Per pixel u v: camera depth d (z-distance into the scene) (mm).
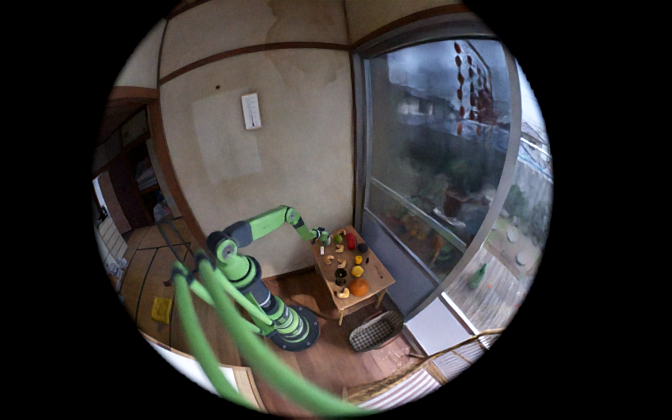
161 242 1615
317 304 1091
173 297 879
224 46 489
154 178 1860
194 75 499
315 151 949
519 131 137
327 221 1225
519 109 111
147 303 593
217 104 633
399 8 283
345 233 1145
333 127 920
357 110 896
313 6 505
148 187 1836
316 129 891
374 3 360
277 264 1255
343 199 1185
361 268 842
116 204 1267
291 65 677
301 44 623
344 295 703
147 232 1766
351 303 672
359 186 1155
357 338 776
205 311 885
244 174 852
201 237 886
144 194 1900
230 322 69
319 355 674
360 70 781
